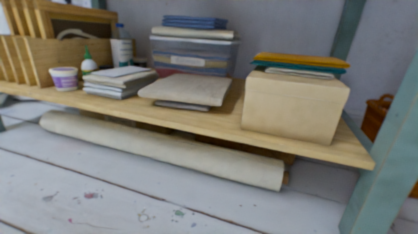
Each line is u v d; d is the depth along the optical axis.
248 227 0.536
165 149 0.723
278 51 1.092
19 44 0.733
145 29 1.296
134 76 0.745
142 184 0.660
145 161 0.775
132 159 0.781
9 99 1.289
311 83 0.460
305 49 1.048
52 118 0.881
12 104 1.217
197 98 0.604
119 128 0.800
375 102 0.858
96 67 0.870
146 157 0.799
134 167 0.737
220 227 0.530
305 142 0.499
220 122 0.581
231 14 1.103
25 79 0.815
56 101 0.690
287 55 0.590
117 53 0.986
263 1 1.034
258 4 1.046
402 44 0.923
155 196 0.616
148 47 1.334
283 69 0.539
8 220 0.520
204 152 0.691
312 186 0.697
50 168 0.707
